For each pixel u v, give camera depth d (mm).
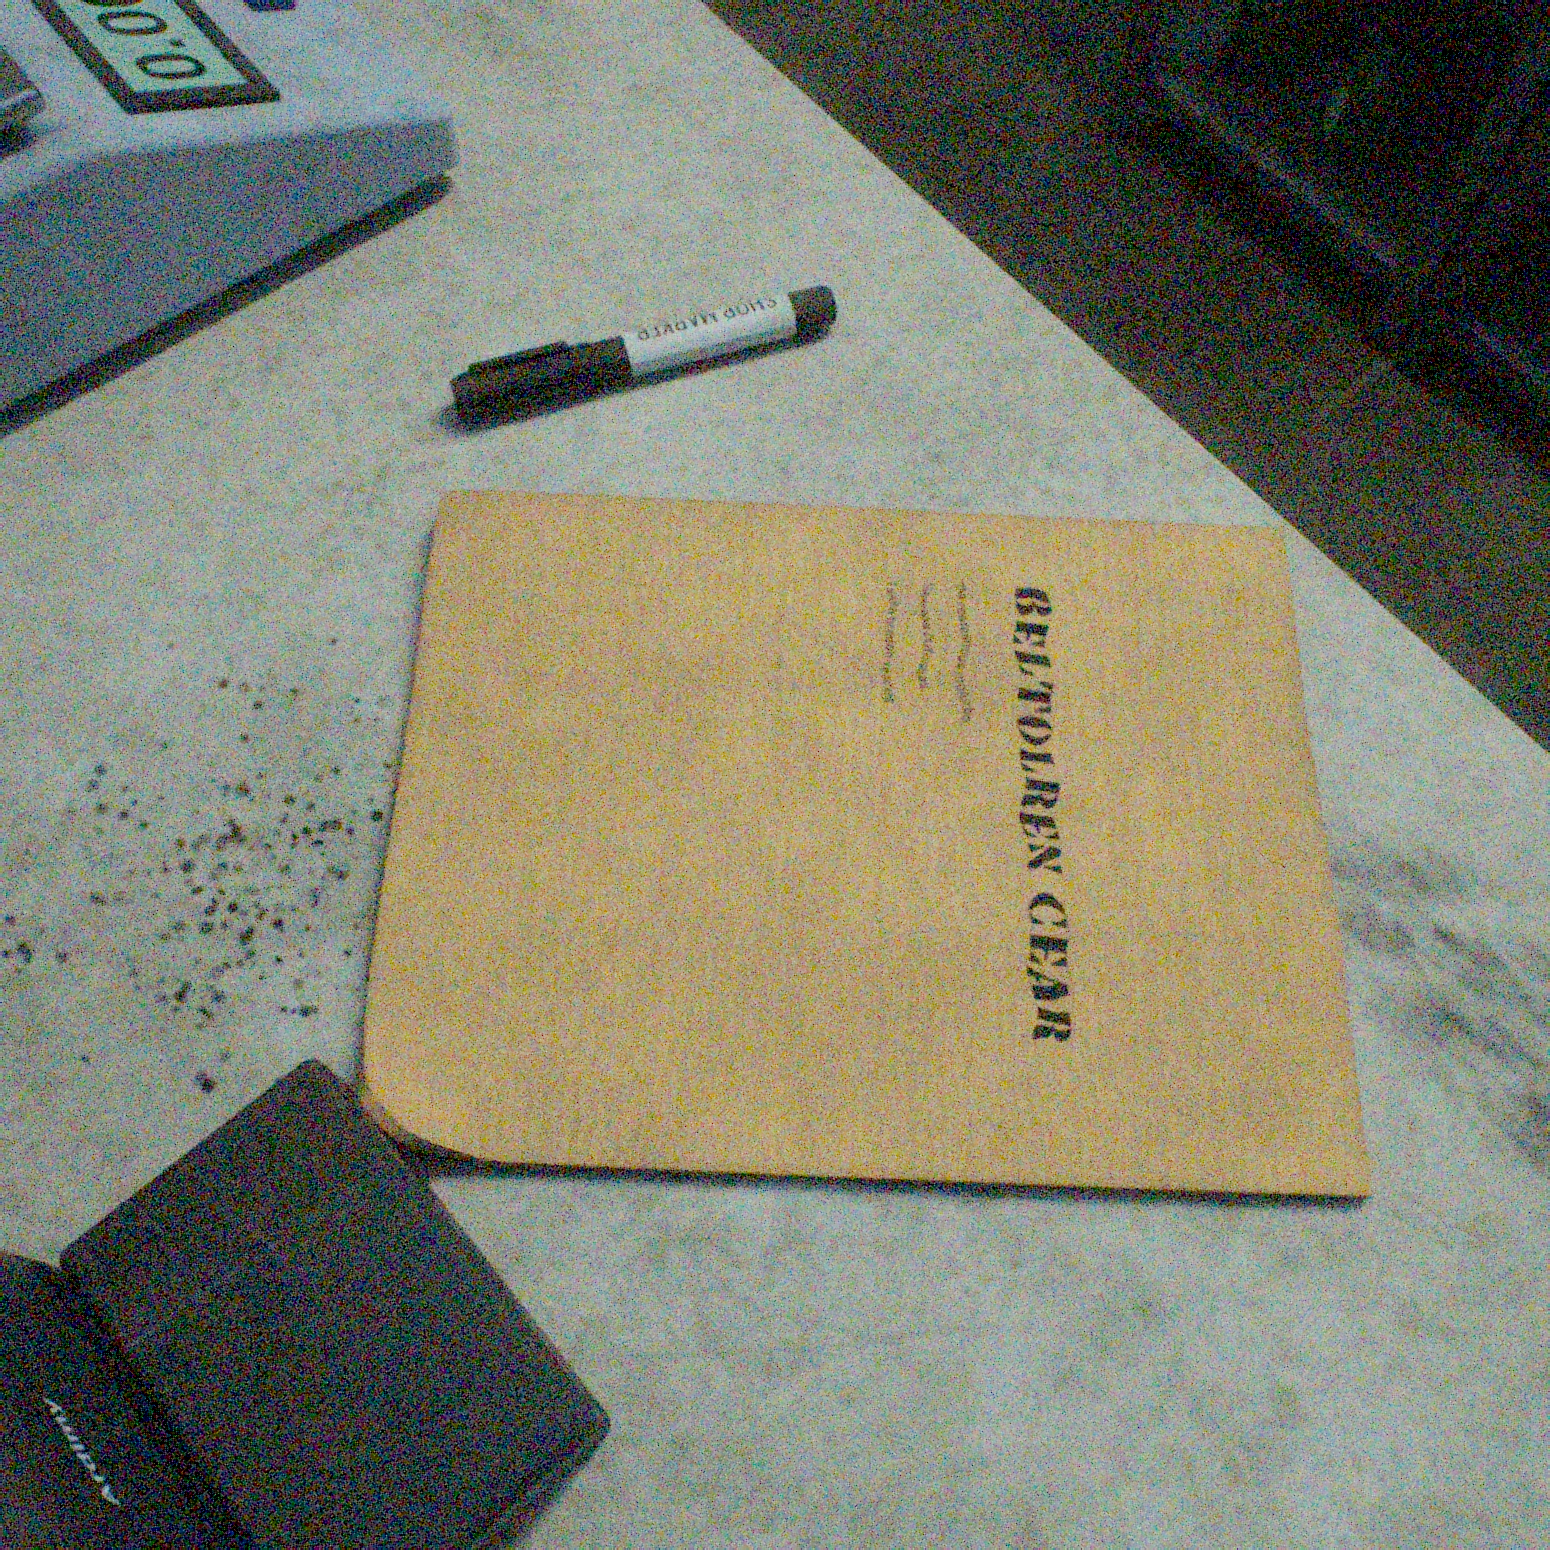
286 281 537
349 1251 352
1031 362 528
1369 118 1611
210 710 463
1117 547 484
